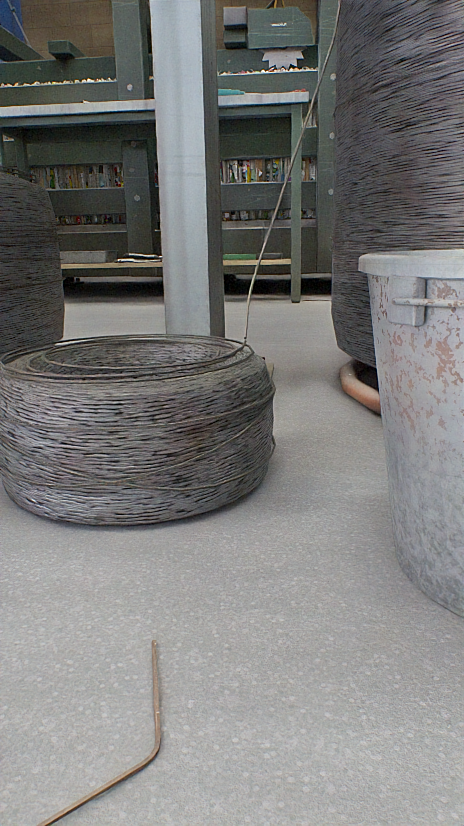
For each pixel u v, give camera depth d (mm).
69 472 581
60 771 330
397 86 817
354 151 936
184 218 1024
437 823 295
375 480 721
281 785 318
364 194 919
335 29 683
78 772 329
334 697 379
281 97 2593
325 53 2871
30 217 1118
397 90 818
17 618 467
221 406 610
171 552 563
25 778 326
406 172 825
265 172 3242
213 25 1083
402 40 797
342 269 1028
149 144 3108
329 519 622
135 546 575
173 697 382
